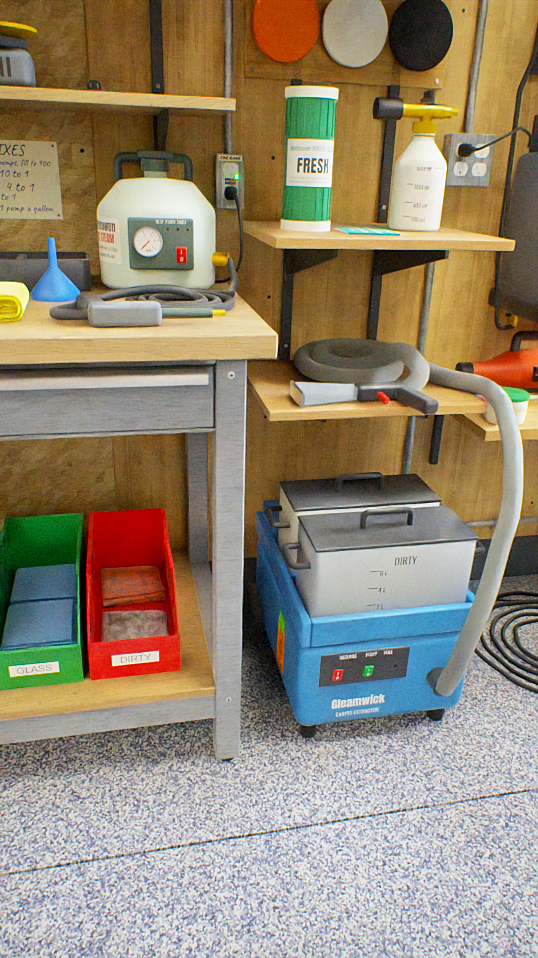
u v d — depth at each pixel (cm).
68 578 161.9
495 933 114.1
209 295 126.8
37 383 102.6
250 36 142.1
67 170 146.3
